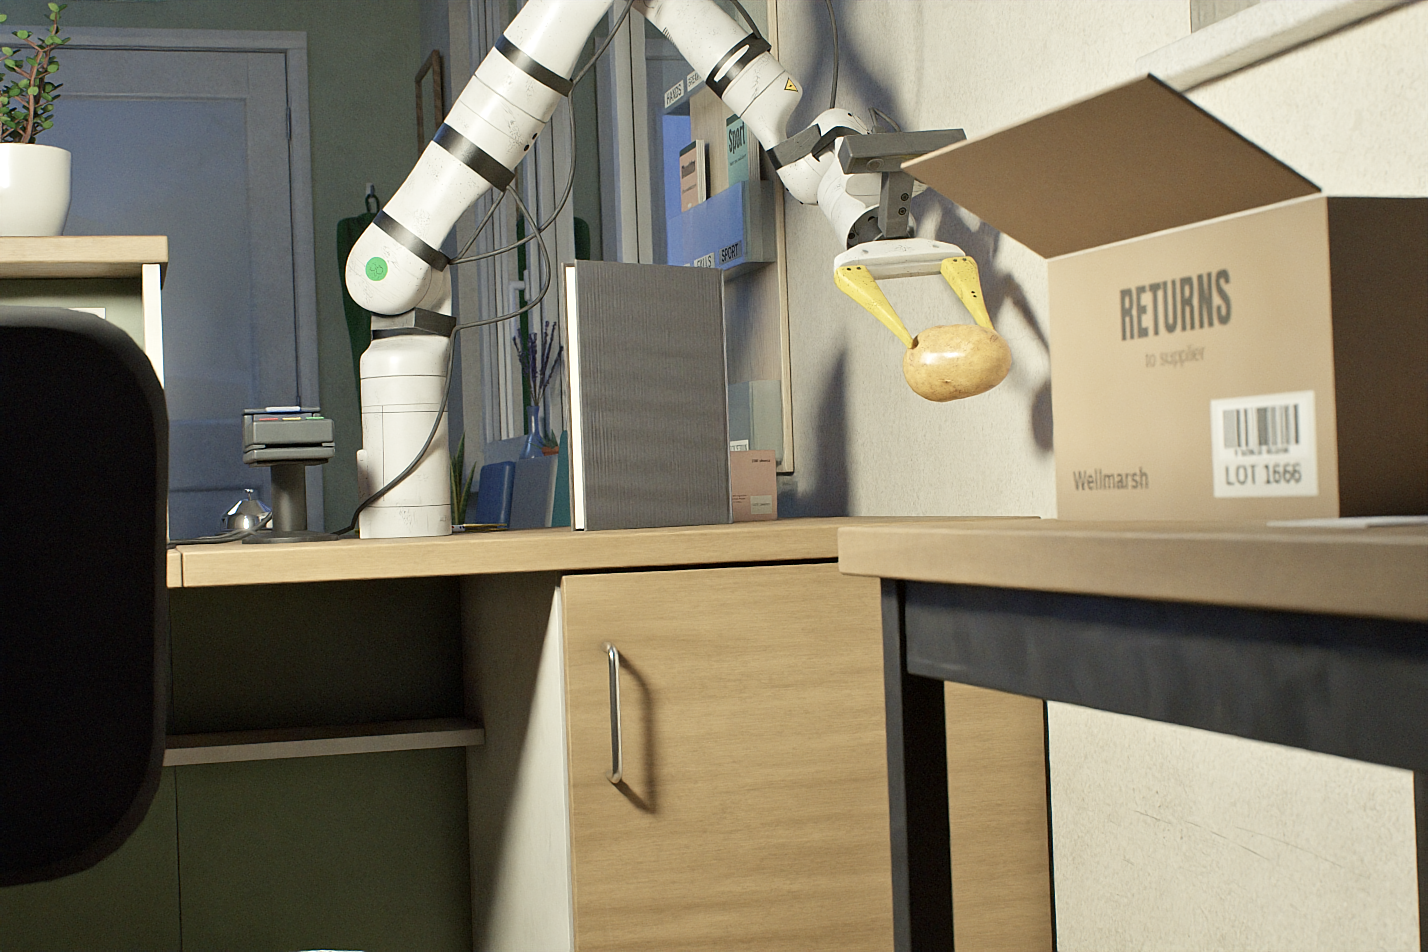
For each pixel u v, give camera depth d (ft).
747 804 6.738
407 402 7.537
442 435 7.624
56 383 4.107
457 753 8.518
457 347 18.785
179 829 8.229
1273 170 3.403
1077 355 4.163
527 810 7.251
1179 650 3.191
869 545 4.249
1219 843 5.953
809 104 9.191
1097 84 6.523
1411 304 3.450
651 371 7.674
